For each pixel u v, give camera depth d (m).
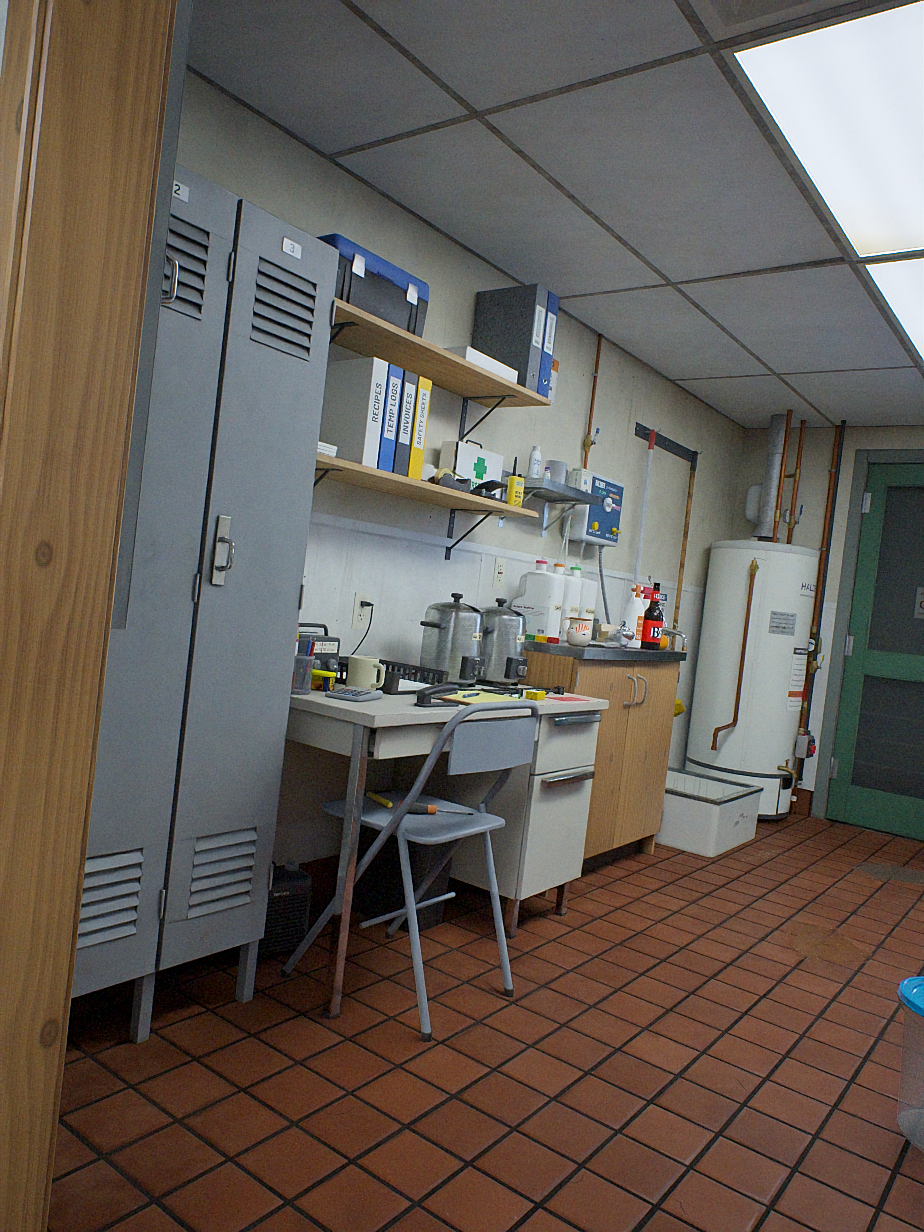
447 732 2.044
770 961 2.790
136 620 1.769
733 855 4.023
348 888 2.104
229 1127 1.654
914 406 4.444
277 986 2.241
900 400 4.358
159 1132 1.617
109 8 0.863
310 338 2.058
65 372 0.865
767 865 3.919
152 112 0.910
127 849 1.806
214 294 1.836
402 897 2.690
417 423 2.576
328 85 2.158
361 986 2.294
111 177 0.882
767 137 2.173
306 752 2.671
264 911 2.126
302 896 2.423
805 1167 1.734
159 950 1.903
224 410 1.885
